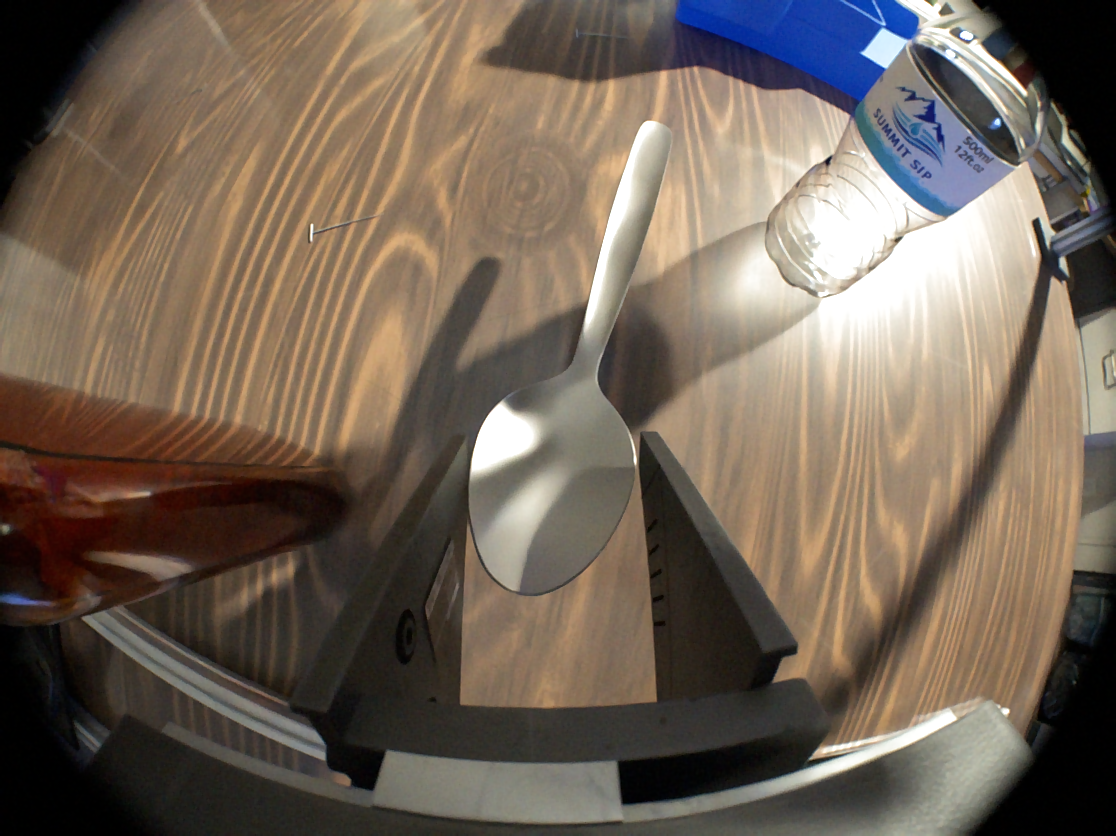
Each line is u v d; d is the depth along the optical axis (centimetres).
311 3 23.7
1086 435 71.9
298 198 20.8
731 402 20.3
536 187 21.3
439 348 20.0
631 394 20.1
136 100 22.1
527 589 8.7
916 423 20.7
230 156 21.1
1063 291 24.1
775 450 20.1
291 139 21.4
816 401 20.5
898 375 21.0
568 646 18.5
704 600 5.7
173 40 23.4
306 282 20.2
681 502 7.1
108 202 20.5
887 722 18.1
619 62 23.1
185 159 21.1
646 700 18.2
